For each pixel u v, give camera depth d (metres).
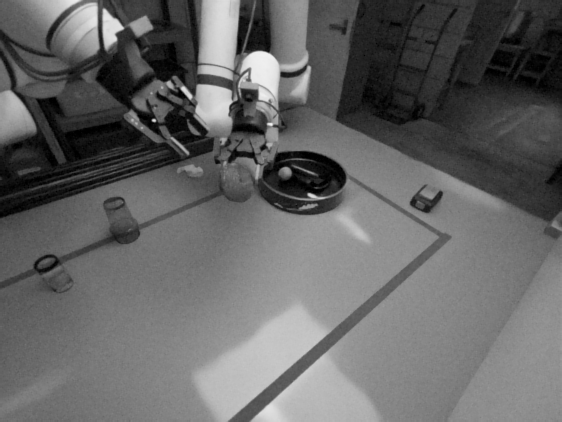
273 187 1.022
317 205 0.928
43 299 0.672
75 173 1.039
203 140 1.303
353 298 0.720
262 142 0.591
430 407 0.548
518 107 4.004
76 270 0.738
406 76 3.481
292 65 1.070
